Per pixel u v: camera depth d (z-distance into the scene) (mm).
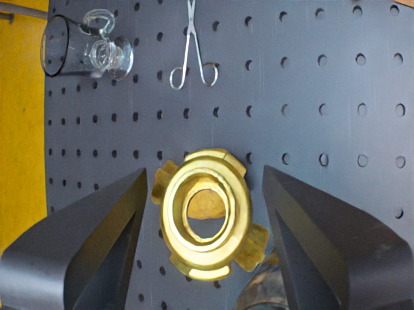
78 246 80
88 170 629
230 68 479
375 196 388
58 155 676
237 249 128
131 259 125
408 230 367
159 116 550
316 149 425
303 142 433
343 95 404
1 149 2213
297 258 117
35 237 81
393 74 371
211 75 494
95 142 616
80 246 80
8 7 1393
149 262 564
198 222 514
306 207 101
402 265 71
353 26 392
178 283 537
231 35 476
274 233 132
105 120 601
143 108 557
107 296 108
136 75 569
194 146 512
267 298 320
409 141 364
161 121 540
